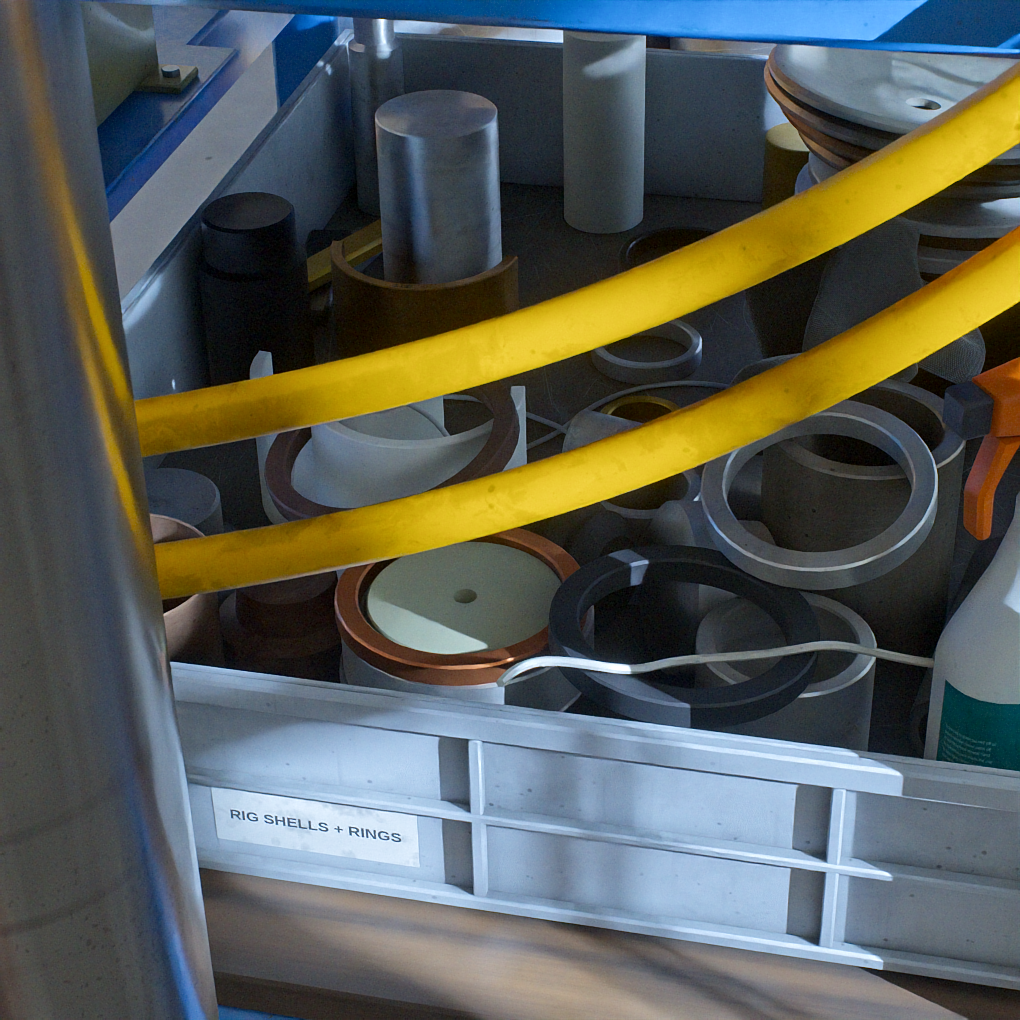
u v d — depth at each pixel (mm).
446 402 1375
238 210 1305
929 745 962
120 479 575
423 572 1060
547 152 1635
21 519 544
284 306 1312
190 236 1329
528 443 1330
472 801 950
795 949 953
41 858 599
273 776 980
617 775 931
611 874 964
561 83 1601
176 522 1082
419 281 1393
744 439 674
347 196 1643
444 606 1035
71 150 521
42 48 500
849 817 914
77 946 622
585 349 672
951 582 1194
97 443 558
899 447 1052
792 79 1277
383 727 937
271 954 971
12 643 559
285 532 714
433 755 950
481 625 1022
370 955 969
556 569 1056
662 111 1595
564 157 1570
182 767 657
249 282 1295
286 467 1139
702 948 968
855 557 1006
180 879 657
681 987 948
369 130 1575
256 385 701
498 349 674
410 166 1349
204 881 1012
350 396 690
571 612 998
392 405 692
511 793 952
